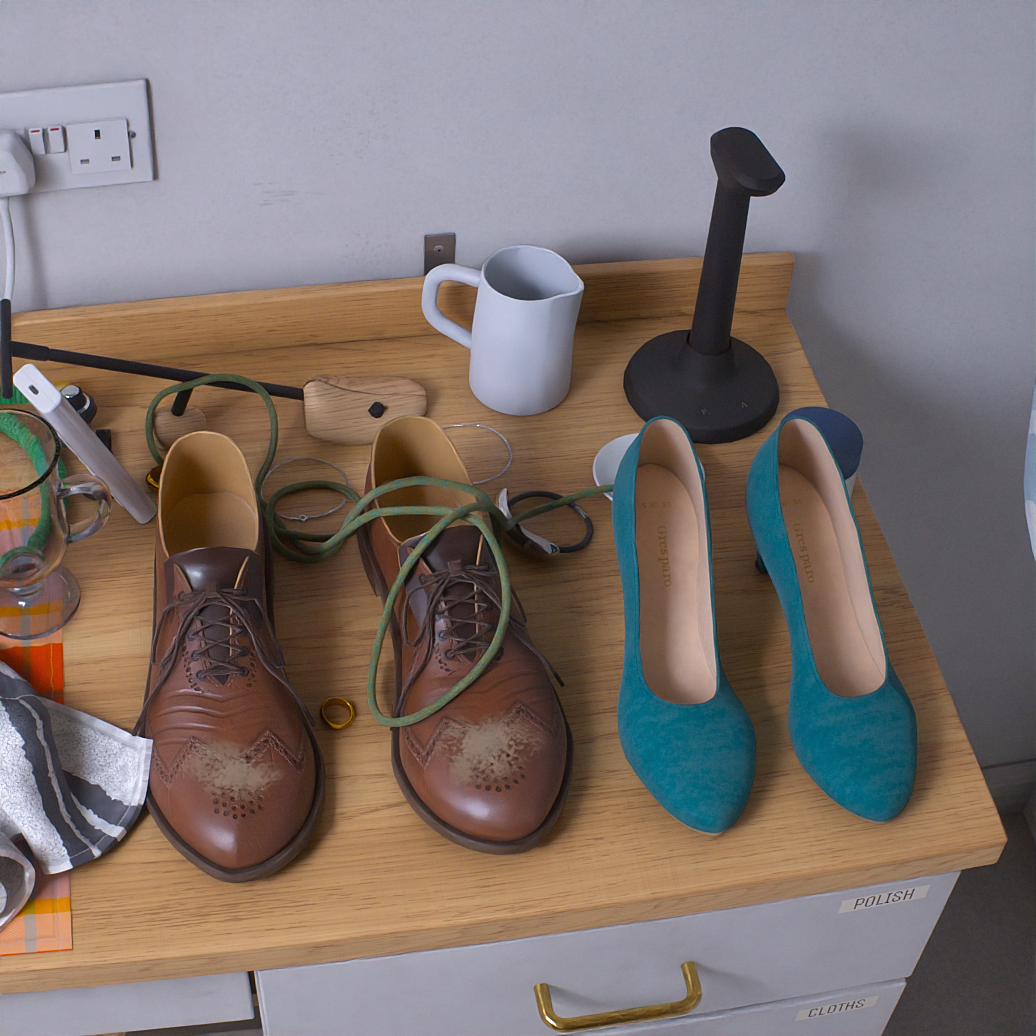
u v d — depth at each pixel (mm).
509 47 1203
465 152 1263
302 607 1153
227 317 1294
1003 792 2062
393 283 1309
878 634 1109
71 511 1200
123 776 1044
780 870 1033
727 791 1039
